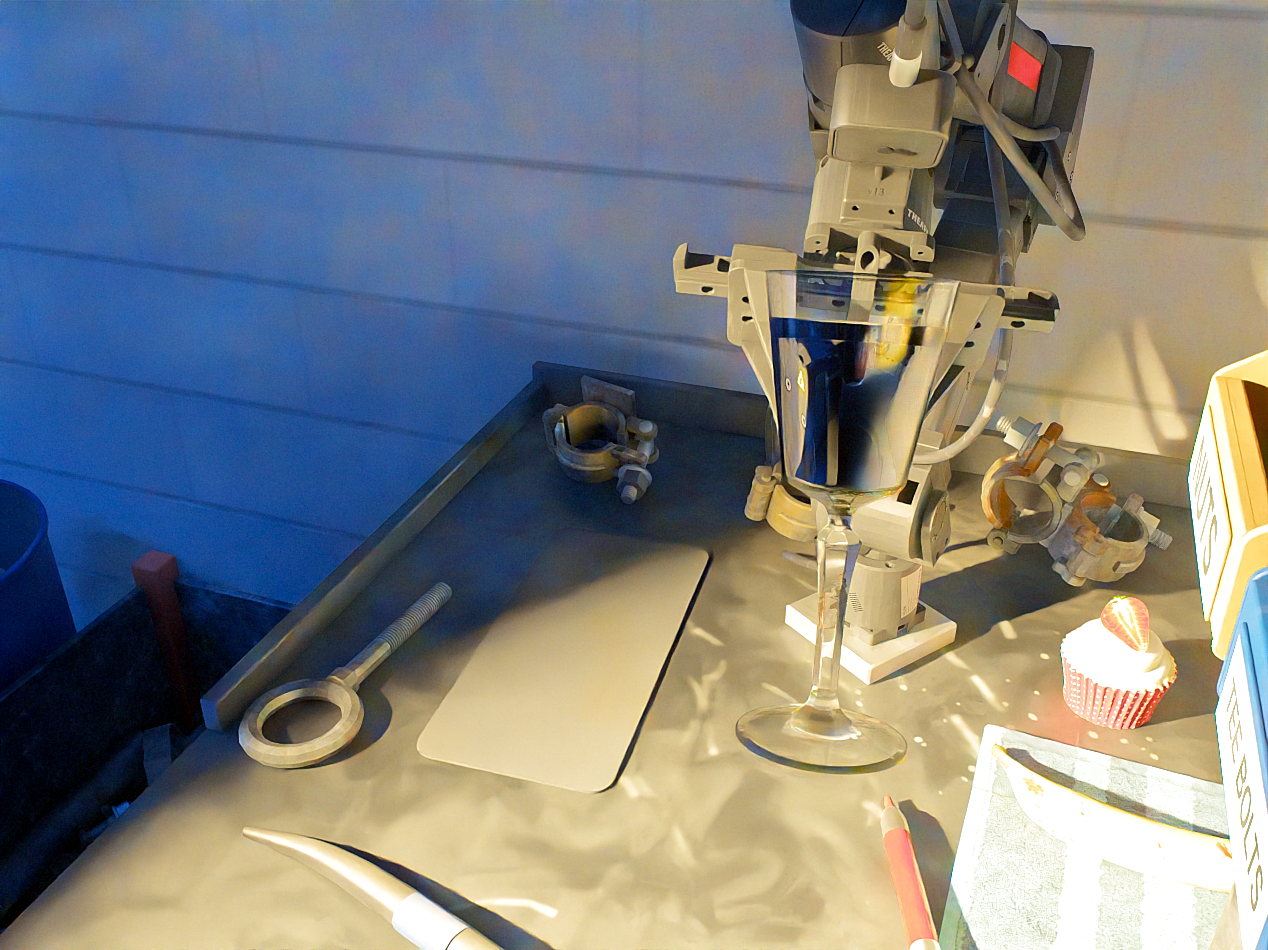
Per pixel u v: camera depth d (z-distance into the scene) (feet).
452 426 4.182
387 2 3.500
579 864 2.083
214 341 4.390
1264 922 0.678
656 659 2.579
